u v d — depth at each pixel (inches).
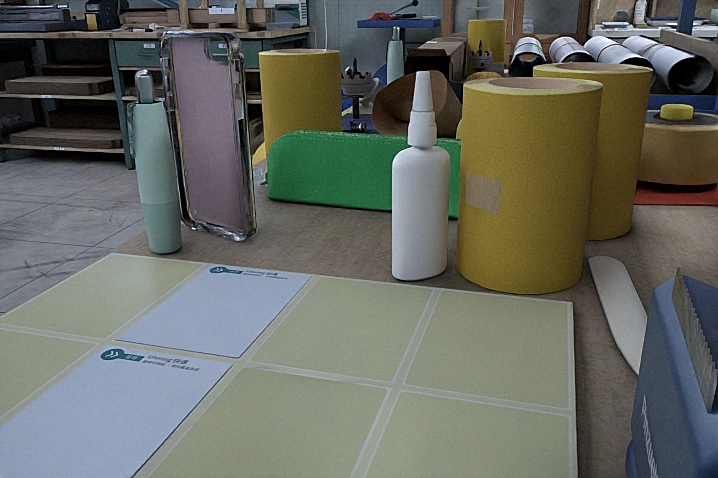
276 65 23.34
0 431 9.97
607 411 10.61
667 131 21.19
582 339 12.83
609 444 9.83
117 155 169.20
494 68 50.82
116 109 173.21
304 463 9.19
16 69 184.47
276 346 12.29
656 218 19.62
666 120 23.50
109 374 11.44
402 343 12.32
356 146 20.68
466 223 15.19
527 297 14.11
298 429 9.92
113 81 156.39
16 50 174.61
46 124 188.46
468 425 9.94
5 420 10.25
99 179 146.64
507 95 13.37
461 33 136.93
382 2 152.64
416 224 14.96
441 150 14.93
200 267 15.98
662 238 18.02
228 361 11.81
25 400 10.76
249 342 12.42
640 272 15.85
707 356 5.69
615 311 13.51
